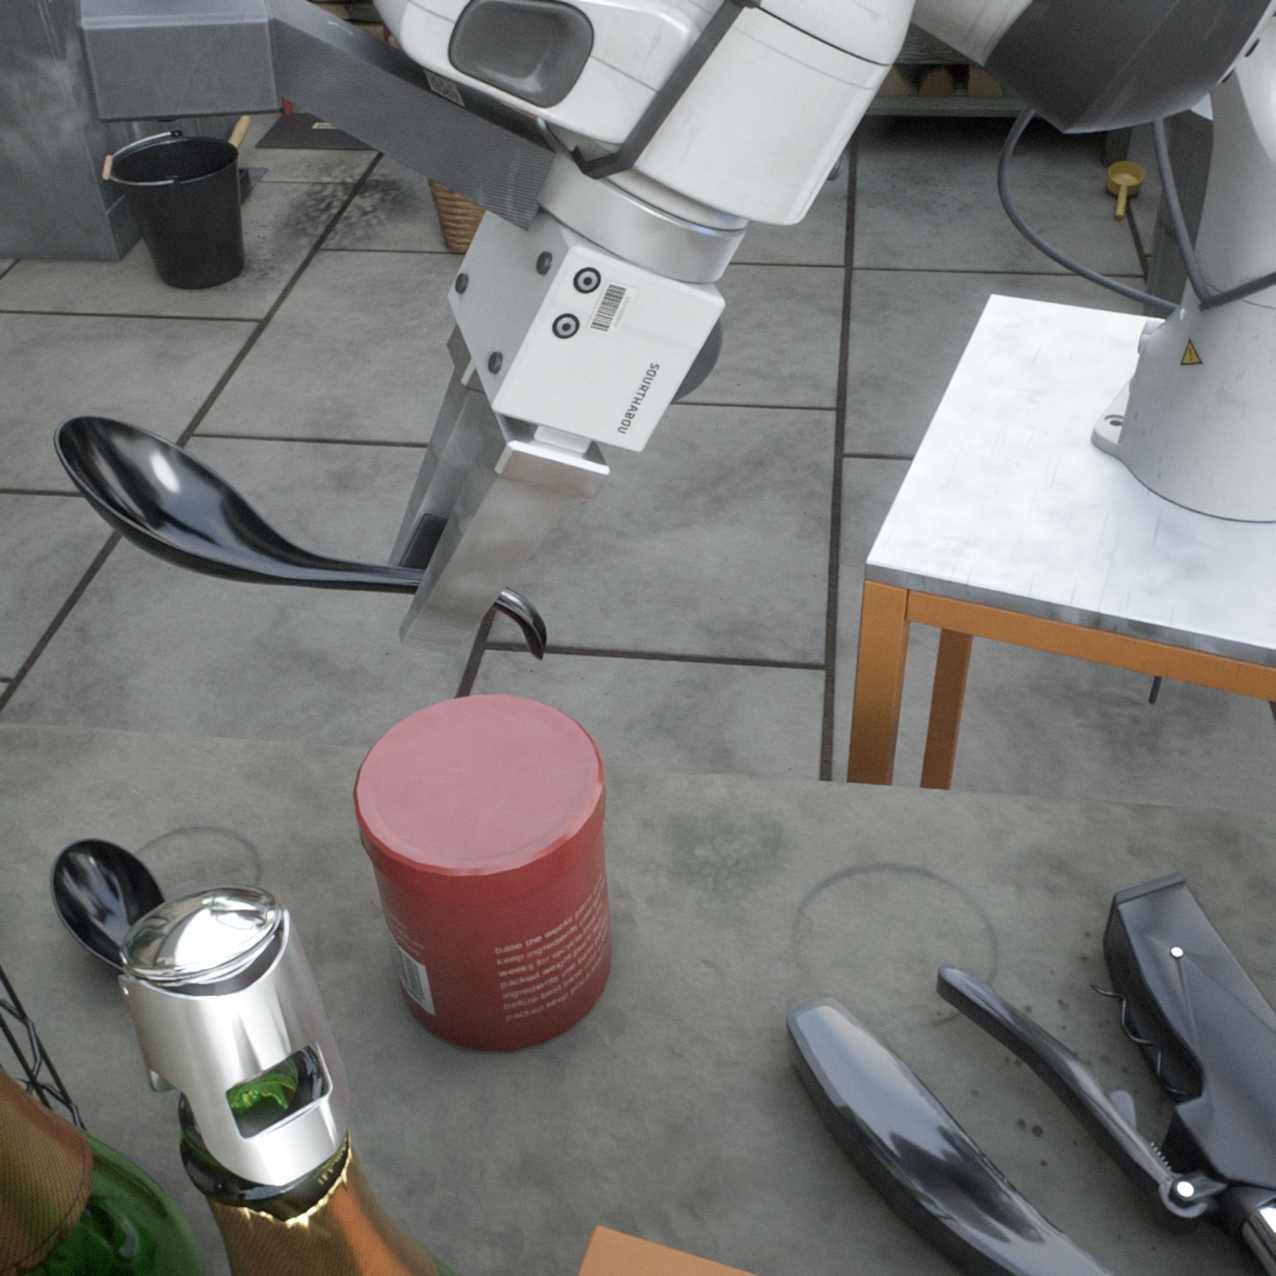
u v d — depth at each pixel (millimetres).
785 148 352
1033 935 672
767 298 2846
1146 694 1929
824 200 3194
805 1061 594
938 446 998
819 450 2416
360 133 350
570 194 369
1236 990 598
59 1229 362
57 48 2789
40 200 3008
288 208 3264
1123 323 1124
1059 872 701
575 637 2063
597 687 1979
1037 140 3417
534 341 380
